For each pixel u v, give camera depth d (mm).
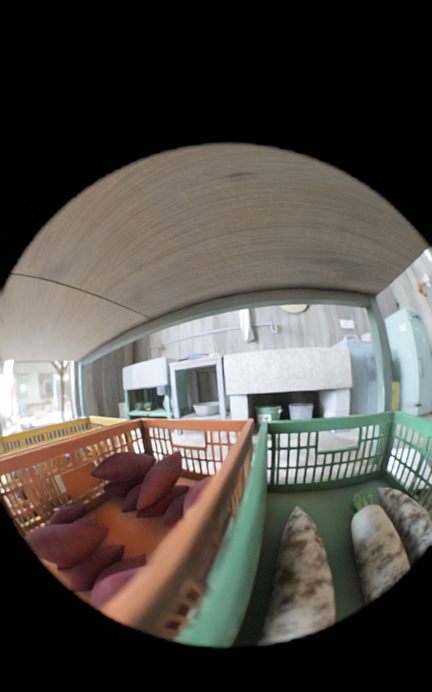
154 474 240
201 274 283
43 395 3992
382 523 76
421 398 709
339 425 260
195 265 248
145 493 207
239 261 246
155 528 201
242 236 173
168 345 2067
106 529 113
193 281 307
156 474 242
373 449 332
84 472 208
